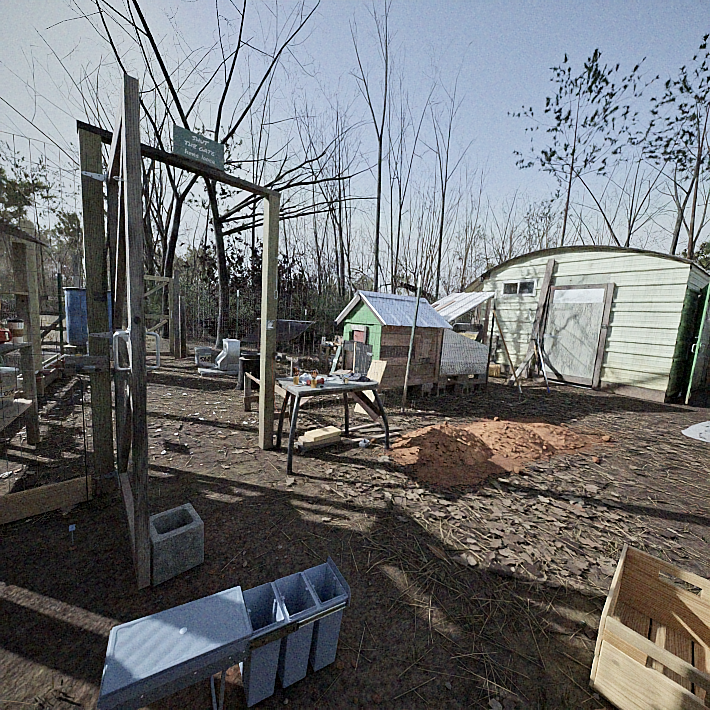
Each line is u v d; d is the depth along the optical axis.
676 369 5.371
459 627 1.142
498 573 1.382
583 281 6.121
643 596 1.224
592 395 5.420
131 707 0.677
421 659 1.025
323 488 2.006
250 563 1.374
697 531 1.794
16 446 2.320
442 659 1.030
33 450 2.274
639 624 1.182
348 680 0.954
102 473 1.794
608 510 1.927
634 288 5.485
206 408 3.469
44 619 1.081
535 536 1.667
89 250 1.628
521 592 1.309
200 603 0.875
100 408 1.748
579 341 6.137
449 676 0.982
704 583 1.101
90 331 1.674
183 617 0.829
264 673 0.865
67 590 1.194
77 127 1.539
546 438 3.025
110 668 0.695
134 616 1.110
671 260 5.090
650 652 0.861
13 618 1.078
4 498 1.505
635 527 1.799
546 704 0.924
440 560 1.458
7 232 2.087
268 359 2.428
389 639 1.083
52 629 1.050
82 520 1.580
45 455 2.213
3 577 1.233
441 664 1.015
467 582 1.344
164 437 2.637
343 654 1.027
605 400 5.106
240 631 0.811
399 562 1.424
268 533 1.563
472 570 1.411
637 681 0.884
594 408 4.487
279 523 1.646
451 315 4.822
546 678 0.993
